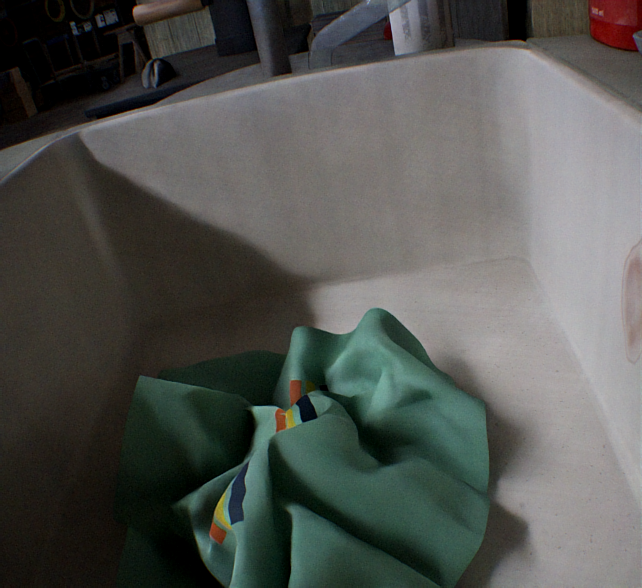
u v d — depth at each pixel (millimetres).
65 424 337
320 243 442
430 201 427
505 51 361
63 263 362
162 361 417
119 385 400
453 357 373
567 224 334
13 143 5199
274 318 440
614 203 254
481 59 365
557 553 250
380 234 441
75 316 370
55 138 388
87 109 1157
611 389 301
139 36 6939
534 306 404
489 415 328
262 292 464
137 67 6827
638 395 261
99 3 6503
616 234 259
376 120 387
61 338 349
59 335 347
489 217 438
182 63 1427
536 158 376
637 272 242
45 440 312
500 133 398
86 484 324
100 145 379
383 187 418
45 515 296
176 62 1475
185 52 1642
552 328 382
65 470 327
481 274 448
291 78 370
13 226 309
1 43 6598
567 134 301
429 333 397
